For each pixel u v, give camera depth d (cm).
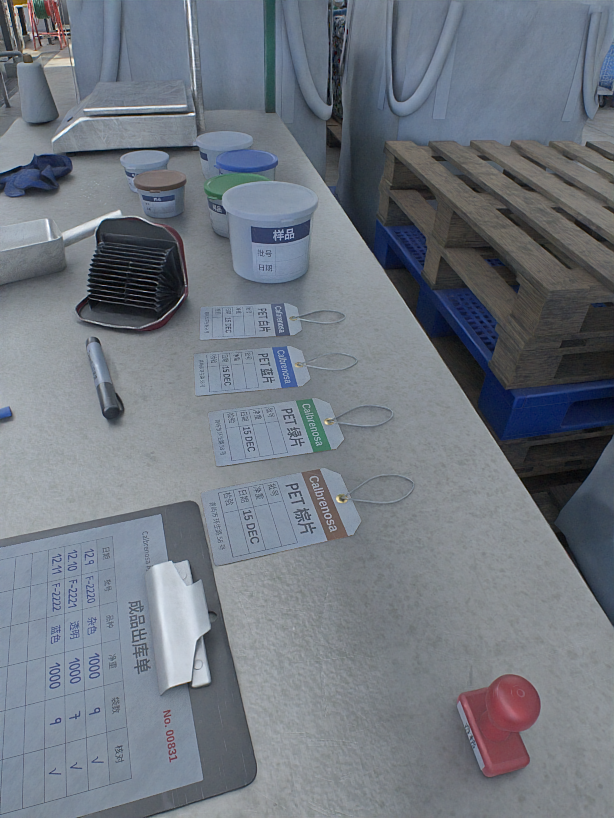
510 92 202.1
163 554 43.5
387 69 201.4
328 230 93.8
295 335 68.7
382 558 44.3
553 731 34.5
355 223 267.4
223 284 78.1
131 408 57.3
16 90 582.1
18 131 139.3
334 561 44.0
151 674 36.3
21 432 54.0
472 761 33.1
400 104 199.9
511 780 32.3
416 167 167.9
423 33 186.9
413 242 191.8
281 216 71.1
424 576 43.2
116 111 116.9
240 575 42.8
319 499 48.7
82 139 120.0
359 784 32.0
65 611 39.5
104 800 30.5
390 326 71.0
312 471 51.3
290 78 186.2
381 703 35.7
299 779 32.1
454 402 59.7
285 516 47.2
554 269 117.0
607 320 125.2
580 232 133.7
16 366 62.2
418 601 41.5
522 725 29.3
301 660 37.8
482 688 35.2
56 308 72.1
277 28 175.9
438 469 52.0
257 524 46.5
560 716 35.2
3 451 52.0
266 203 74.2
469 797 31.6
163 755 32.5
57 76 646.0
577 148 195.1
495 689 30.4
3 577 41.3
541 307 113.9
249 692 36.0
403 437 55.2
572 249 125.6
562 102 208.9
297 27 175.7
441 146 187.6
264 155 100.9
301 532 46.0
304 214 72.8
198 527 45.7
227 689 35.8
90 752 32.5
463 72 195.7
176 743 33.1
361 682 36.7
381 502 48.5
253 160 98.4
